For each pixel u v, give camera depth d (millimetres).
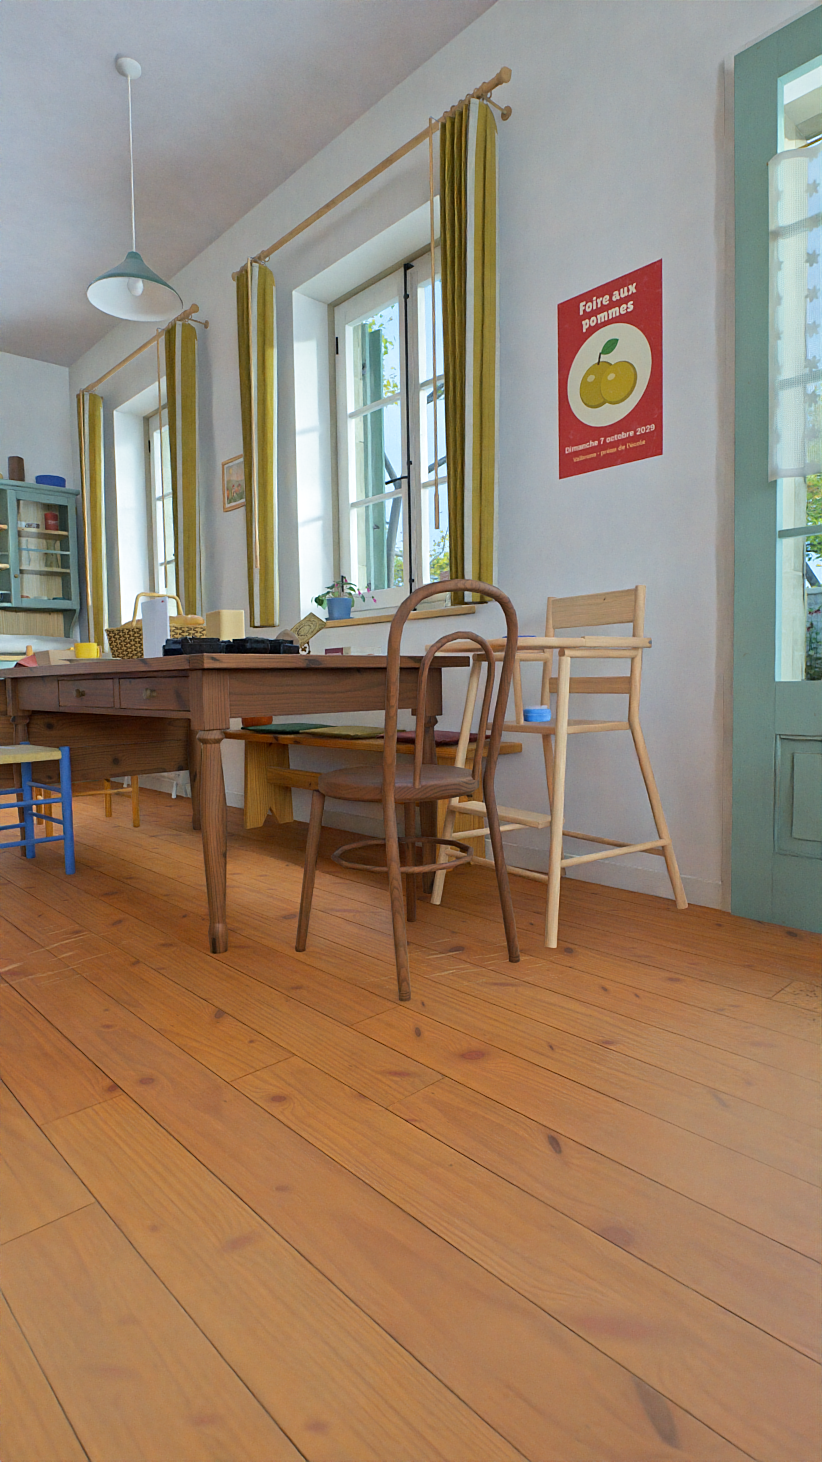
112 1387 742
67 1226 969
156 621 2646
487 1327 807
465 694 2941
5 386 5385
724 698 2181
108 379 5157
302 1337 798
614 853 2052
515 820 2021
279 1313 830
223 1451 677
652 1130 1156
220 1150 1126
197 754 3568
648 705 2381
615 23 2314
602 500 2455
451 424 2690
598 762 2526
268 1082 1318
